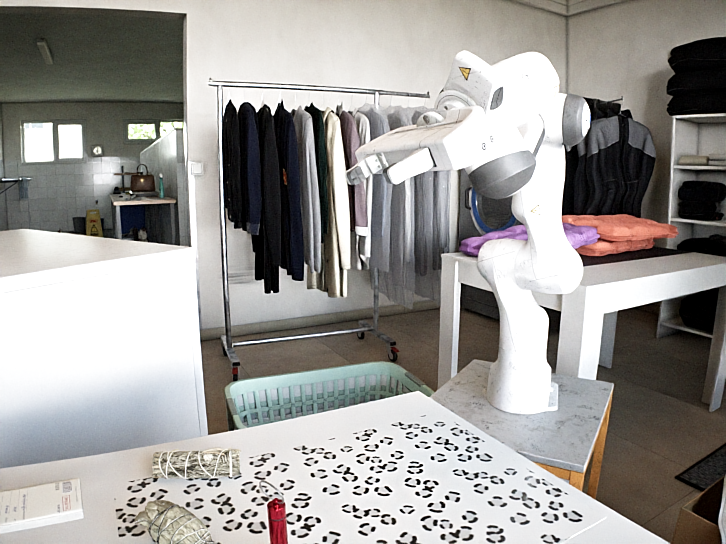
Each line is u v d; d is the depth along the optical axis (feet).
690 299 10.611
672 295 6.268
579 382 4.304
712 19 10.964
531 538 1.561
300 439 2.254
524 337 3.694
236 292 11.532
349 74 11.991
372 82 12.303
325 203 8.910
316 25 11.416
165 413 3.727
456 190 13.964
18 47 18.630
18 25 15.858
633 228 7.331
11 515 1.523
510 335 3.750
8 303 2.683
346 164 9.285
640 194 10.754
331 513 1.722
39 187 33.512
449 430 2.330
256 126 8.535
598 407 3.800
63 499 1.651
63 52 20.272
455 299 7.395
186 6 10.030
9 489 1.717
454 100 1.993
